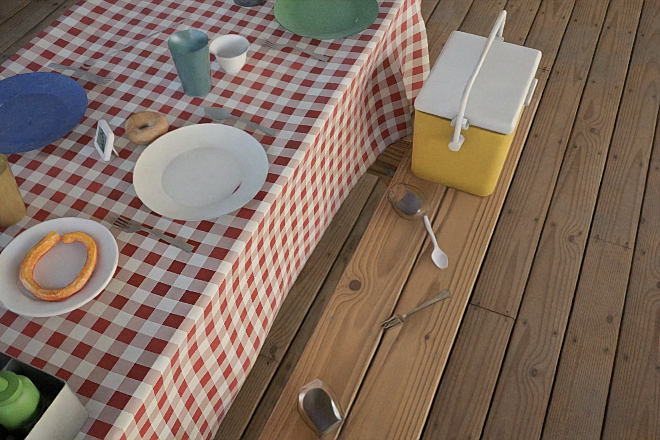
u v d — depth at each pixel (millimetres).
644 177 2304
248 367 1335
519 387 1804
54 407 872
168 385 1065
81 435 946
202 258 1147
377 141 1797
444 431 1726
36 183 1273
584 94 2591
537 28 2876
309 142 1320
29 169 1297
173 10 1649
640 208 2216
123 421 952
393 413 1298
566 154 2379
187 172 1285
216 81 1469
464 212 1629
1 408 830
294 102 1418
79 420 942
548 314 1952
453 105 1494
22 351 1041
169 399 1089
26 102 1421
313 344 1397
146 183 1252
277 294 1423
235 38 1482
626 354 1866
